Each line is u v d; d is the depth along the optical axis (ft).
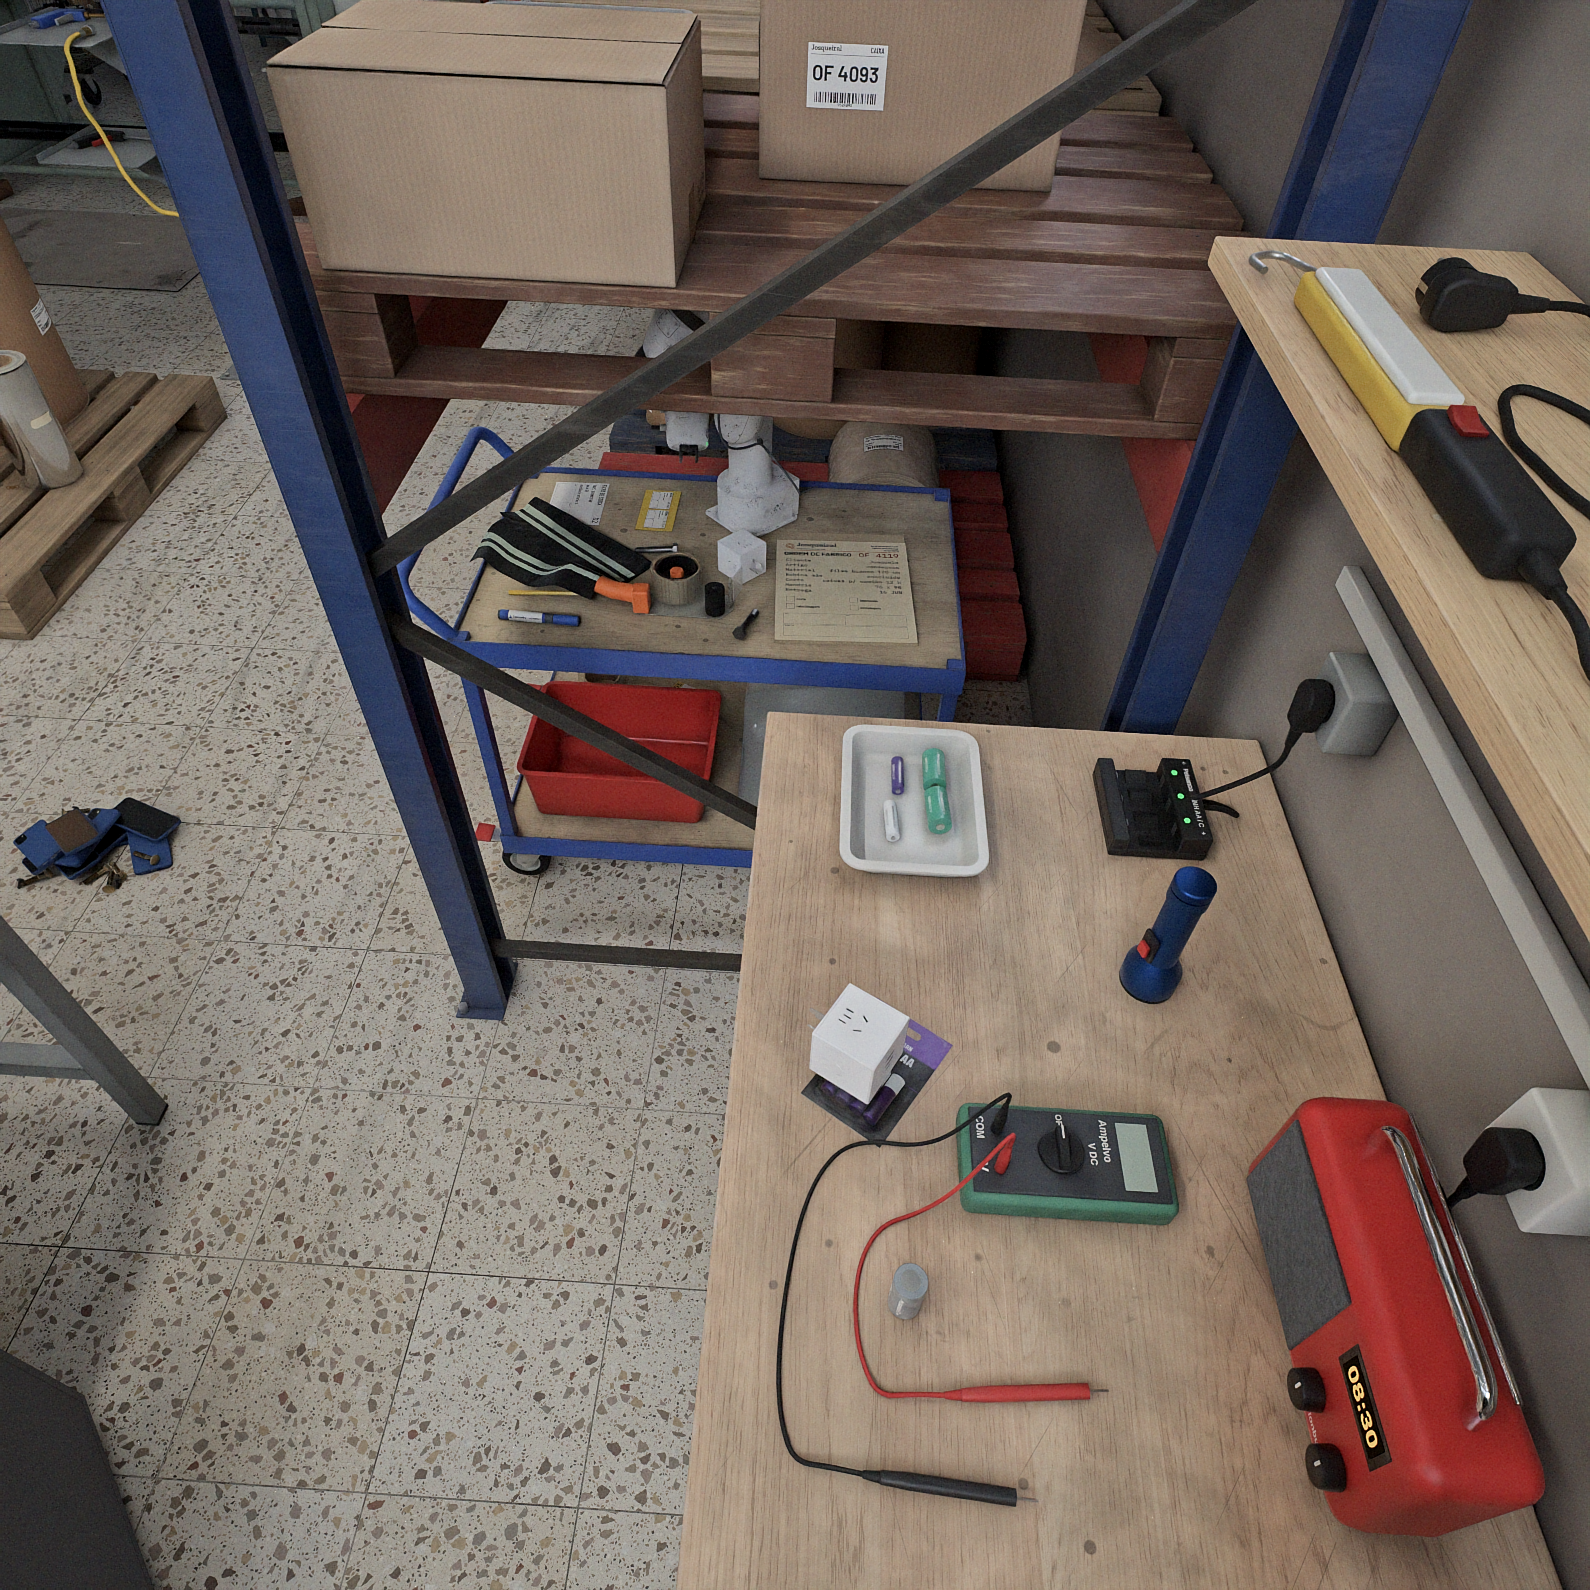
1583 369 2.257
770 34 4.285
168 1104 6.094
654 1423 5.061
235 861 7.328
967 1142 2.871
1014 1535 2.355
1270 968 3.422
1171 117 5.556
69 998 5.199
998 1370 2.584
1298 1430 2.514
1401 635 3.227
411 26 3.748
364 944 6.889
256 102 3.216
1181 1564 2.328
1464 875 2.848
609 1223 5.704
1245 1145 3.003
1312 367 2.224
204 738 8.144
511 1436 5.006
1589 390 2.189
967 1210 2.820
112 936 6.873
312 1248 5.568
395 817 7.650
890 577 6.144
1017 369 10.285
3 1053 5.571
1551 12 2.705
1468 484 1.742
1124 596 6.196
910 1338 2.628
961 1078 3.120
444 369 4.204
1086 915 3.547
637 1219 5.723
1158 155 5.097
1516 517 1.653
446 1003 6.606
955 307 3.807
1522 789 1.434
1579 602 1.670
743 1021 3.230
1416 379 1.978
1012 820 3.833
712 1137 6.056
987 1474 2.433
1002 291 3.904
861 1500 2.391
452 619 9.244
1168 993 3.287
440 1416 5.054
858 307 3.826
